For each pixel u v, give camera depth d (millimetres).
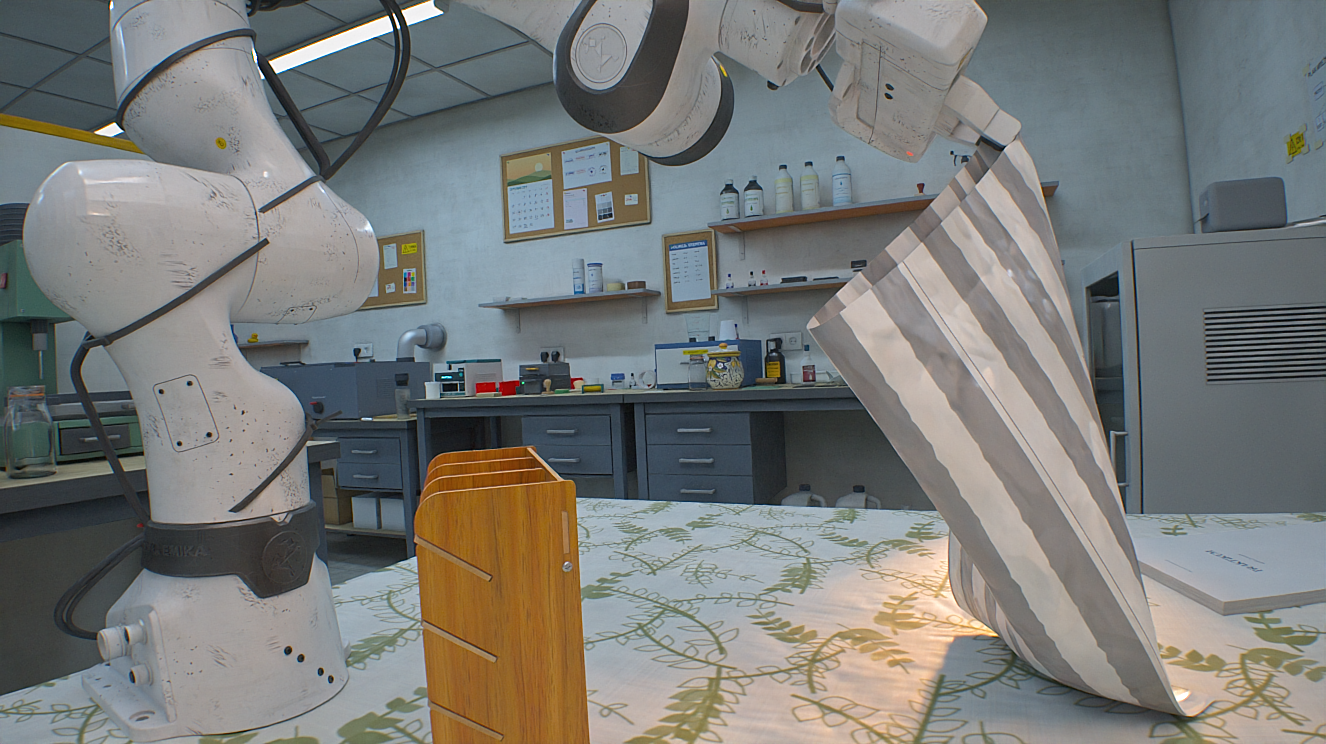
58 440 1198
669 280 3583
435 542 281
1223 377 1413
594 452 3035
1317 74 1532
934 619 590
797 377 3127
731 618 622
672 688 490
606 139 3705
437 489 329
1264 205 1418
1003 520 346
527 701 292
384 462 3512
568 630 297
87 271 382
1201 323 1430
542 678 294
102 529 1644
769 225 3323
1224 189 1457
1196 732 368
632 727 437
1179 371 1451
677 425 2880
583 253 3788
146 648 442
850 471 3260
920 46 343
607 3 436
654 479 2926
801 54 435
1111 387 2000
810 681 489
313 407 3701
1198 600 562
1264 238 1374
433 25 3087
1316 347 1337
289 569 469
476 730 285
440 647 281
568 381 3517
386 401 3782
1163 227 2729
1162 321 1462
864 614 613
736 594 686
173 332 421
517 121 3935
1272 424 1376
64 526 1024
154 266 406
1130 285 1490
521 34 3234
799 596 671
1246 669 432
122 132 3943
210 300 437
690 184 3537
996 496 345
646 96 449
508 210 3959
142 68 459
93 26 2680
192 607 433
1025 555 349
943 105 410
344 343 4499
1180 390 1451
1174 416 1456
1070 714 410
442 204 4157
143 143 491
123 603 469
